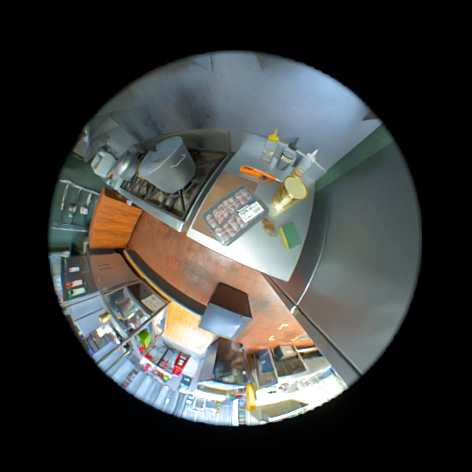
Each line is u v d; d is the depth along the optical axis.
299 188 0.235
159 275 1.182
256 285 1.157
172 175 0.296
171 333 0.879
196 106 0.141
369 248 0.084
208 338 0.870
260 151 0.356
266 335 1.092
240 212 0.306
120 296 0.493
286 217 0.342
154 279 1.023
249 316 0.670
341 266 0.166
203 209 0.348
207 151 0.435
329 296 0.162
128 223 1.014
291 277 0.411
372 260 0.068
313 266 0.298
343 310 0.094
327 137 0.114
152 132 0.260
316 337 0.110
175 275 1.189
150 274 1.050
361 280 0.084
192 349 0.852
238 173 0.357
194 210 0.454
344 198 0.198
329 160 0.193
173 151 0.212
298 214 0.342
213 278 1.176
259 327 1.111
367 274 0.072
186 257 1.198
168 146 0.205
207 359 0.690
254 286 1.157
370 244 0.083
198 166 0.419
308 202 0.343
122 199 0.741
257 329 1.109
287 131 0.191
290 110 0.098
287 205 0.289
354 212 0.150
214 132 0.286
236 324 0.659
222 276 1.174
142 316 0.456
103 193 0.370
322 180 0.317
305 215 0.340
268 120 0.176
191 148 0.434
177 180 0.340
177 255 1.203
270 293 1.144
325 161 0.212
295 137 0.200
